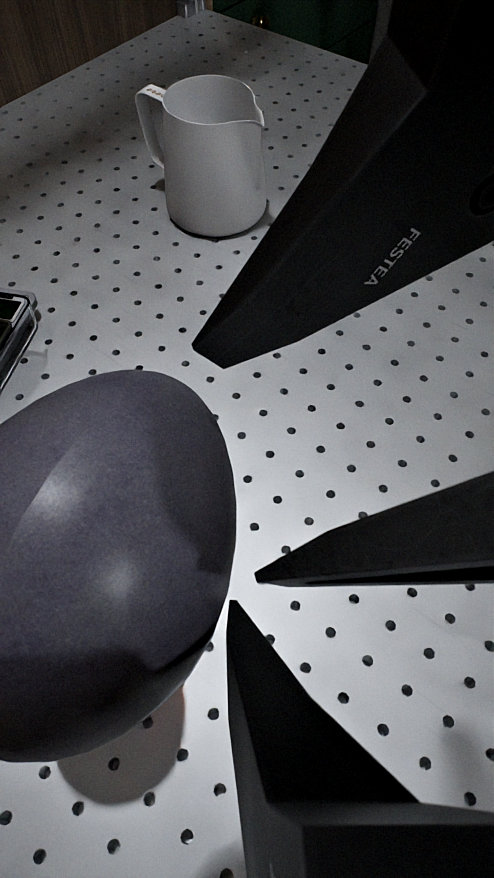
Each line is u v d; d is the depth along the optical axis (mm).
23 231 560
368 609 359
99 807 304
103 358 472
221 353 116
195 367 466
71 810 303
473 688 334
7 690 89
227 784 309
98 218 570
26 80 693
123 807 304
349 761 70
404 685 339
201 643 107
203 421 119
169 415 112
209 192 513
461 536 70
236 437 429
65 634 89
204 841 296
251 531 388
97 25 728
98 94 699
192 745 319
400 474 411
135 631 93
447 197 105
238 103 528
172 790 308
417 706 329
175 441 108
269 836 63
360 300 117
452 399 447
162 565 96
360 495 402
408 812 54
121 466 99
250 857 83
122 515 95
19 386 457
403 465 422
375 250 108
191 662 106
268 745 73
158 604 95
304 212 100
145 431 106
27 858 292
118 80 718
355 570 79
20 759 98
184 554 100
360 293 116
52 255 541
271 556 379
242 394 451
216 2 1248
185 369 465
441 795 306
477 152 99
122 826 299
